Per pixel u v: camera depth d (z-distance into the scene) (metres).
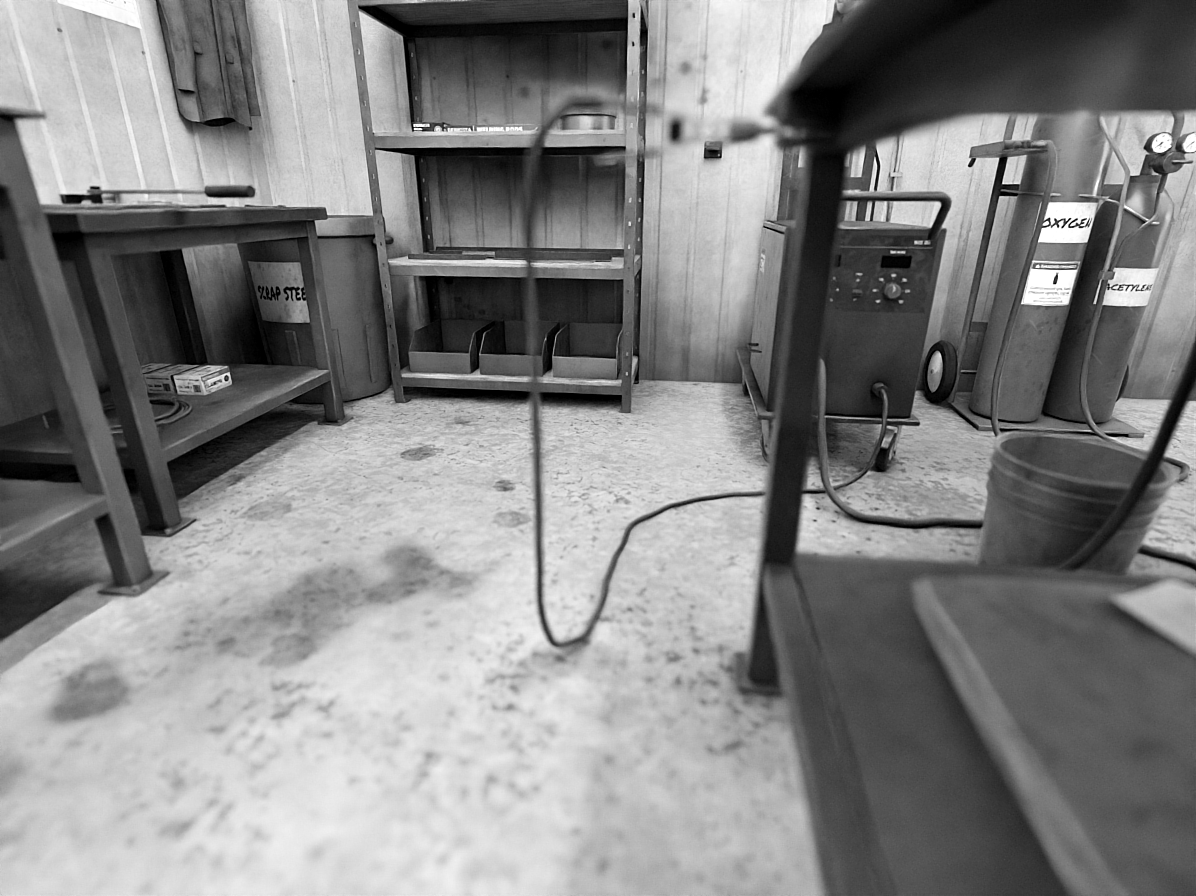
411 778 0.887
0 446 1.526
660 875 0.761
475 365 2.527
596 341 2.725
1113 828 0.499
